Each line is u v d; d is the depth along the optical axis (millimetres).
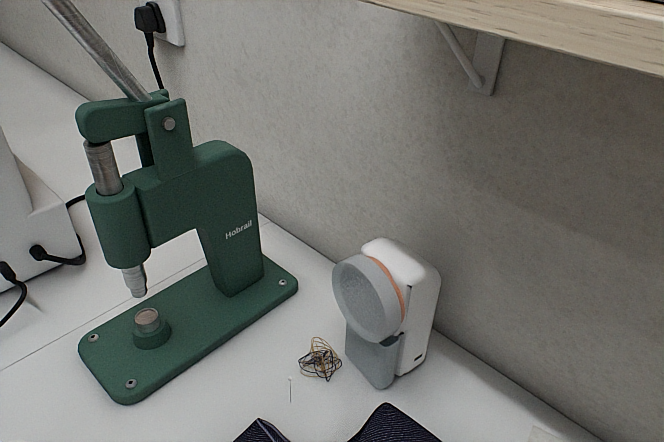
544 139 363
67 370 482
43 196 565
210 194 455
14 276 524
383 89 448
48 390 465
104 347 488
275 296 548
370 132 482
